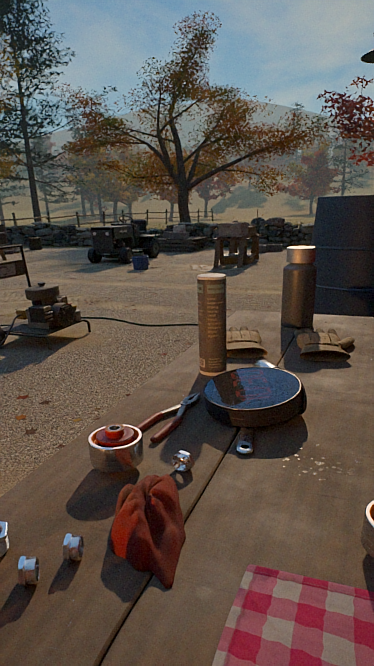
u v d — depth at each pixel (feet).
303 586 1.300
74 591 1.307
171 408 2.434
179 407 2.446
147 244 33.451
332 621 1.188
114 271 27.215
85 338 13.047
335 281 8.007
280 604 1.242
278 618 1.199
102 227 29.950
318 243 8.174
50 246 47.394
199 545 1.483
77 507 1.692
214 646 1.132
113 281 23.406
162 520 1.462
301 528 1.548
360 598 1.254
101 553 1.458
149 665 1.095
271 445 2.092
